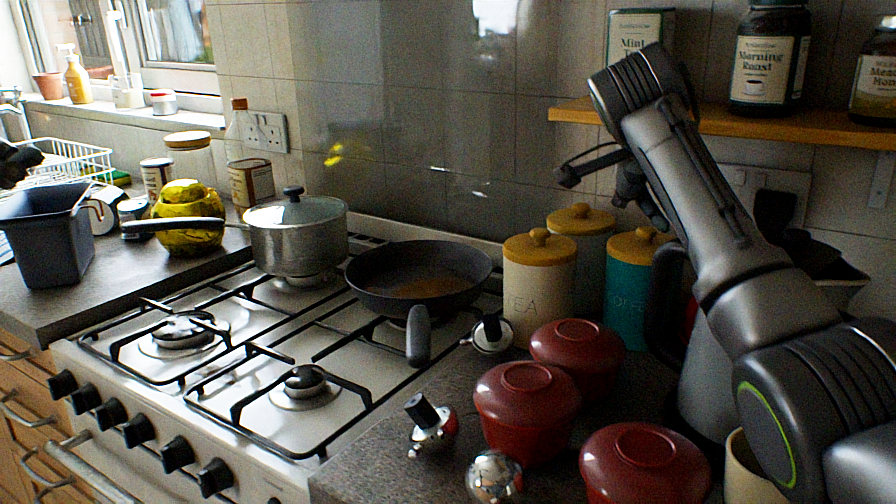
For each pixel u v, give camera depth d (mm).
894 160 797
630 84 582
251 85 1452
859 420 377
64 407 1176
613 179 1025
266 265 1148
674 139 546
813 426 378
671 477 535
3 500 1717
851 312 888
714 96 897
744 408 443
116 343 948
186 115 1711
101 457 1042
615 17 840
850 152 825
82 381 988
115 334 1060
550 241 896
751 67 767
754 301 454
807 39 750
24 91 2257
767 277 461
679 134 540
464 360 882
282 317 1095
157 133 1739
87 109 1887
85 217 1245
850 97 806
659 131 554
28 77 2258
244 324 1077
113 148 1902
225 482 789
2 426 1473
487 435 671
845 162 832
